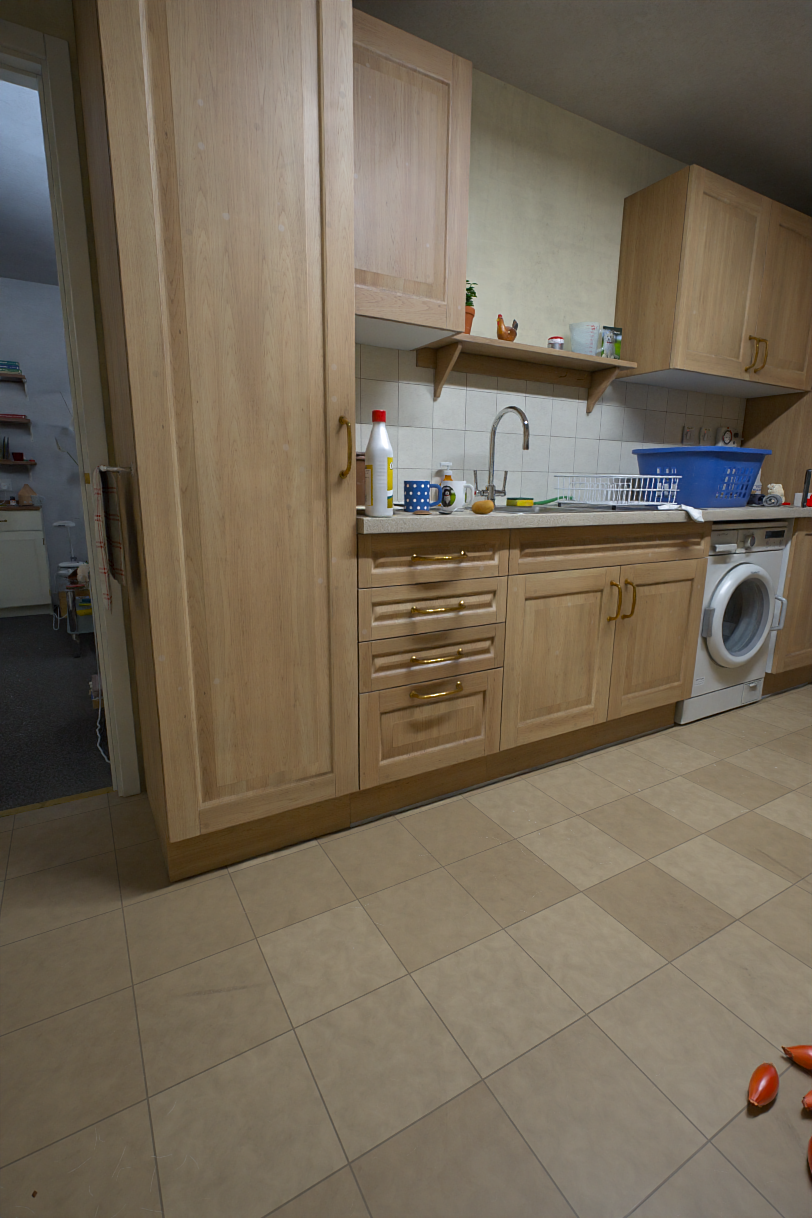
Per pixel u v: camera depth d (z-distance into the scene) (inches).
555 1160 34.15
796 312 104.28
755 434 121.18
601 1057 40.33
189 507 49.27
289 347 50.77
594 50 74.70
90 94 49.35
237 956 48.55
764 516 90.80
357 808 66.88
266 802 58.02
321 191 49.78
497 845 63.84
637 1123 36.18
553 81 80.53
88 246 60.64
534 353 85.01
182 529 49.42
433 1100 37.40
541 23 70.42
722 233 90.61
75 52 57.18
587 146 89.82
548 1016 43.39
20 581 164.06
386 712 63.66
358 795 66.60
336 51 48.10
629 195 95.86
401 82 61.32
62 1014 43.11
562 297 92.90
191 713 52.51
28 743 87.15
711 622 91.73
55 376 171.93
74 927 51.49
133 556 56.97
